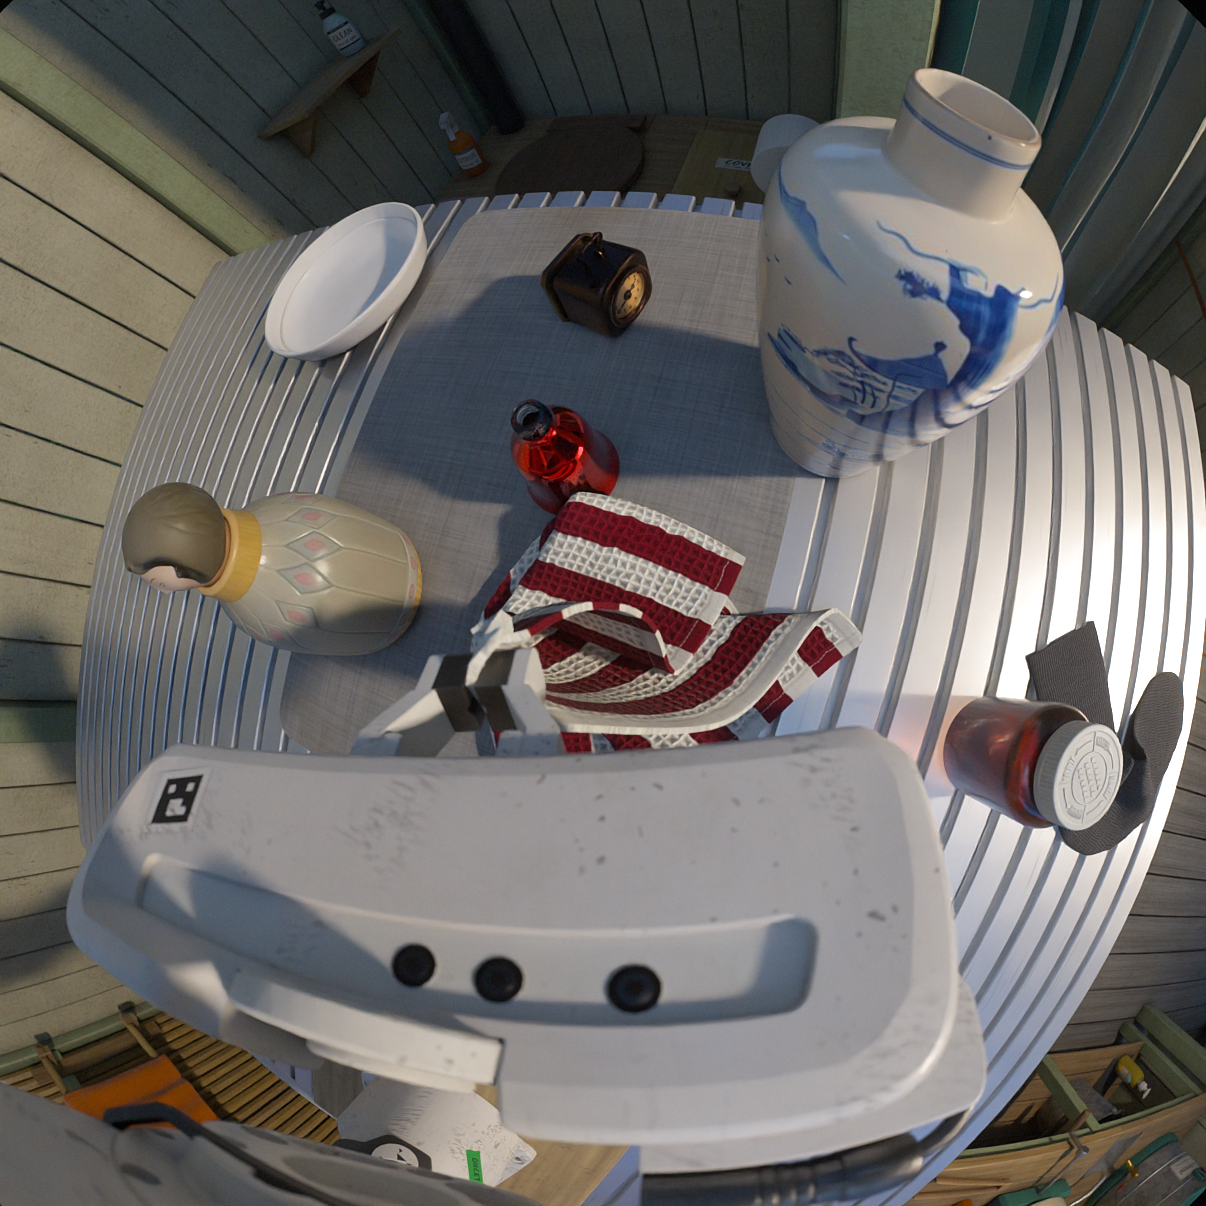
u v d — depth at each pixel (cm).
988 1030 22.2
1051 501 26.3
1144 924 71.1
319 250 41.9
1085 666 24.1
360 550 28.2
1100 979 73.1
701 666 27.7
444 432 37.4
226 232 59.0
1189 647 21.0
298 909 7.5
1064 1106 41.2
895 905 6.0
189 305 61.9
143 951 5.1
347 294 42.3
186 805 9.3
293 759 10.6
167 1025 68.8
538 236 38.0
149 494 18.2
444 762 10.1
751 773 8.7
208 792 9.7
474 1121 27.0
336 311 42.3
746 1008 5.5
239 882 7.7
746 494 31.5
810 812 7.8
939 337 11.8
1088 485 25.7
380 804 9.3
